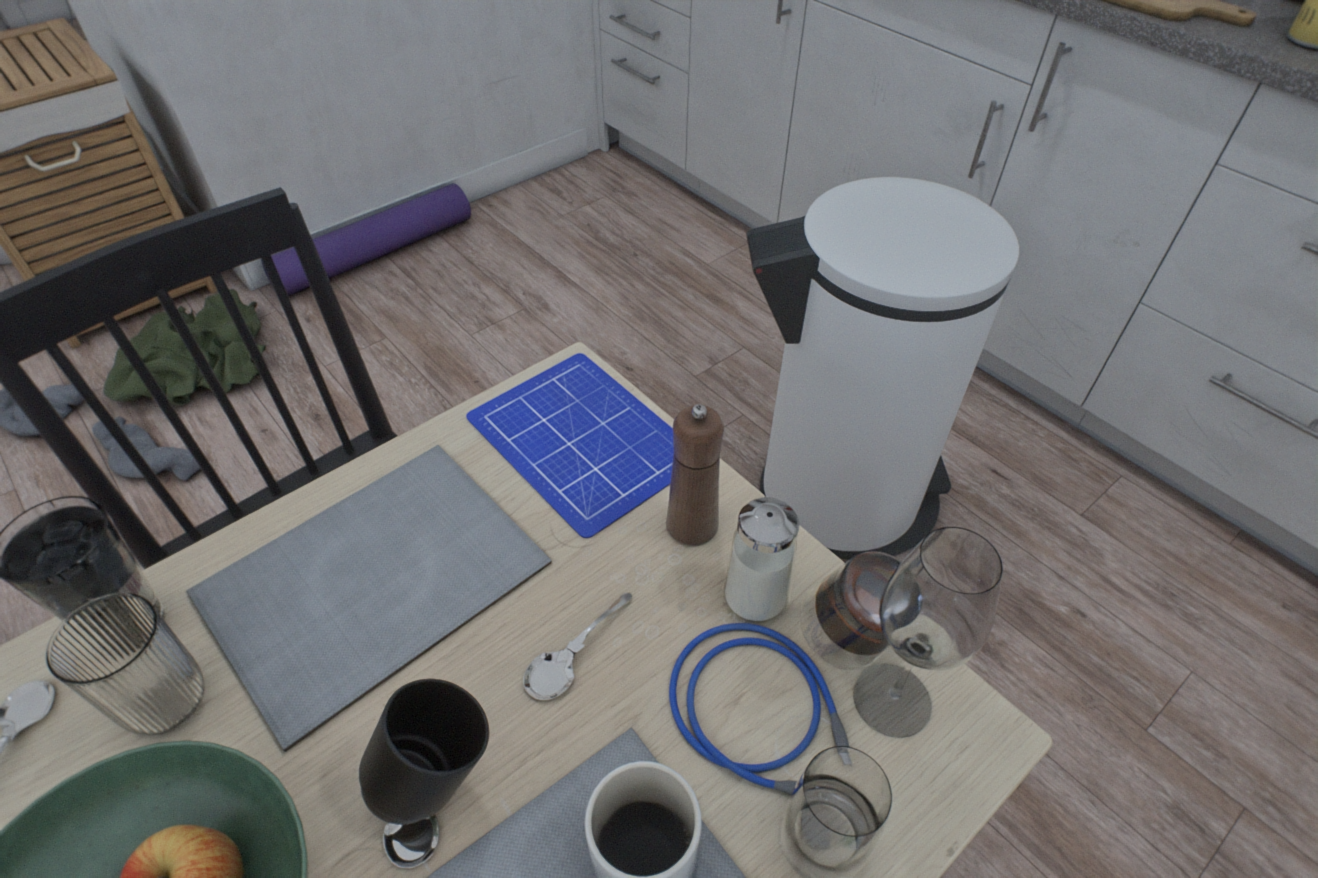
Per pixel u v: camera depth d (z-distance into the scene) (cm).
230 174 212.6
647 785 62.9
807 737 71.3
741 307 229.9
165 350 204.3
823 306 133.7
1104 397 182.6
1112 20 142.0
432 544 84.8
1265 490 164.7
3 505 181.0
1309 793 141.3
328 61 212.5
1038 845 135.3
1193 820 138.1
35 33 203.5
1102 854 134.4
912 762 70.6
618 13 246.5
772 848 65.8
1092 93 153.6
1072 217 168.2
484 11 232.6
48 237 198.0
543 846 65.2
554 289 234.8
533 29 246.0
